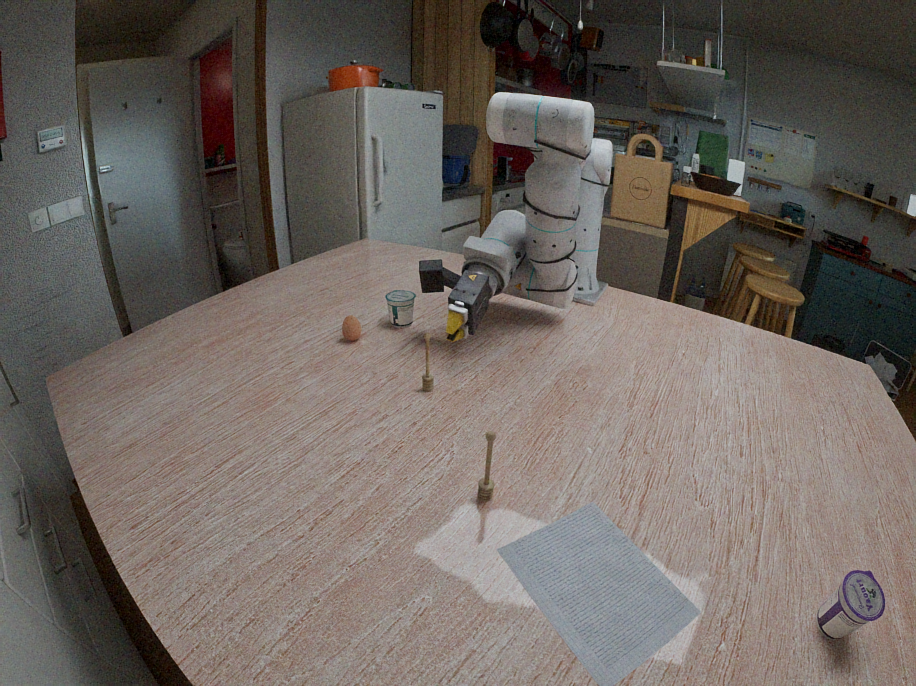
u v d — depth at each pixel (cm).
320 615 34.2
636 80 278.9
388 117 154.4
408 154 172.7
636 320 98.2
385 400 68.4
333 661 29.7
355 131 150.3
